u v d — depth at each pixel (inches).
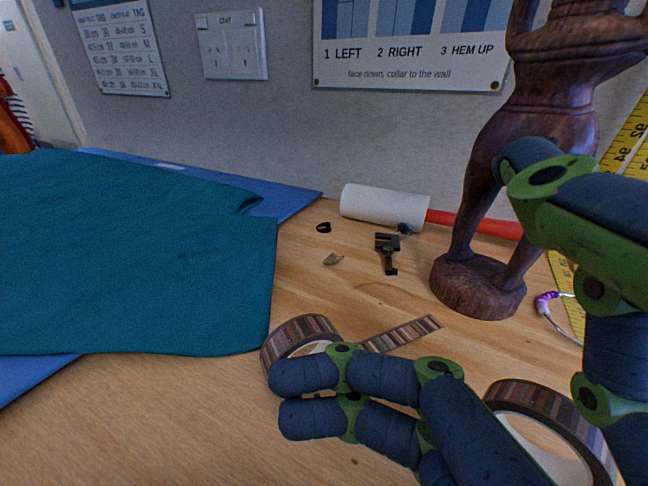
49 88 136.53
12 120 52.73
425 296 8.50
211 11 14.02
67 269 7.83
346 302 8.17
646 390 2.55
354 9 11.08
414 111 11.87
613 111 9.14
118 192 13.37
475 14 9.52
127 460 4.63
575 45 4.77
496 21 9.36
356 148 13.85
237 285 7.81
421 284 9.02
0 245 8.86
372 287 8.82
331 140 14.27
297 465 4.62
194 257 8.73
